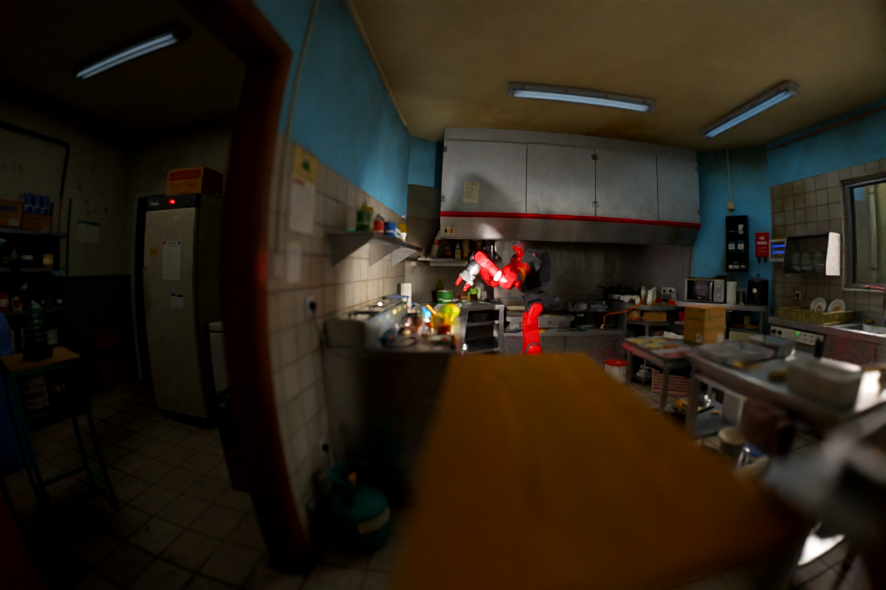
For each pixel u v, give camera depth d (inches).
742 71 79.84
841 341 75.19
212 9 25.06
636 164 146.37
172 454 60.17
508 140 140.04
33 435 35.24
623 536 13.61
